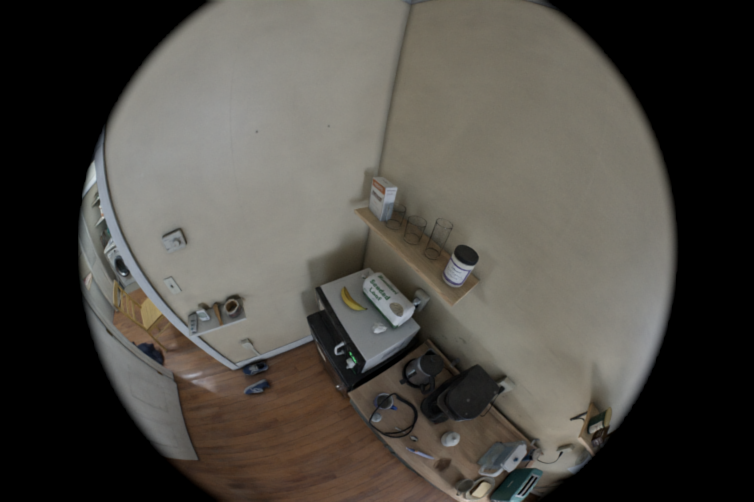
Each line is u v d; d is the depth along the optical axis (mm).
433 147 655
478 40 288
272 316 1153
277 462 627
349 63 505
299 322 1392
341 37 396
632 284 141
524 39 163
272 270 942
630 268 153
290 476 542
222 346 980
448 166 634
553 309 416
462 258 540
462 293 595
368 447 946
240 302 866
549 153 327
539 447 313
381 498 484
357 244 1247
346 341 718
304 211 862
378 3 290
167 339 1013
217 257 678
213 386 961
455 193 649
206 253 627
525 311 512
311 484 527
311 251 1042
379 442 995
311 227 945
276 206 753
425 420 636
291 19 238
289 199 774
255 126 491
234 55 241
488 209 559
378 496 505
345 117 678
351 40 423
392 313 748
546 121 290
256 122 483
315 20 286
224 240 665
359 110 688
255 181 625
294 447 812
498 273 585
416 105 633
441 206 721
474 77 395
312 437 938
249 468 443
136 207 262
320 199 877
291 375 1352
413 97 626
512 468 211
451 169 628
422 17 350
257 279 907
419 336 1090
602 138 155
